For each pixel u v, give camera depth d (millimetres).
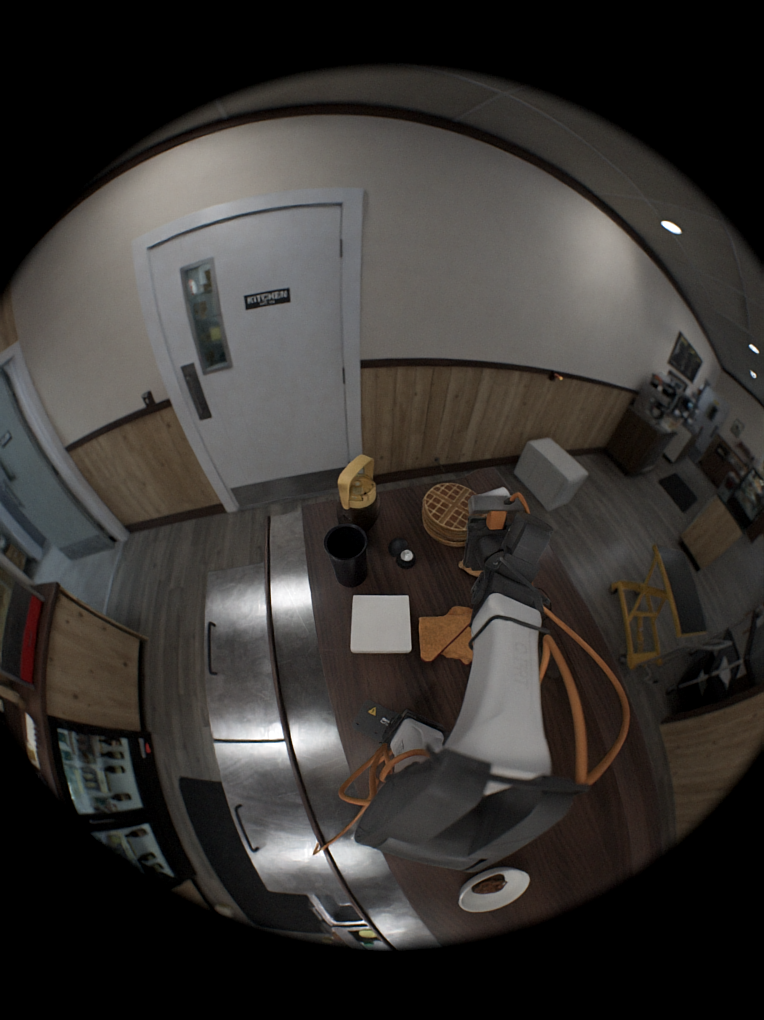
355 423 1797
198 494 1804
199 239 589
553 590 576
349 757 343
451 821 62
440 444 2212
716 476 3148
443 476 2478
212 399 1321
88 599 1214
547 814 51
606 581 1735
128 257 422
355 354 1411
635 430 2479
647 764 197
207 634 595
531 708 123
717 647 486
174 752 733
